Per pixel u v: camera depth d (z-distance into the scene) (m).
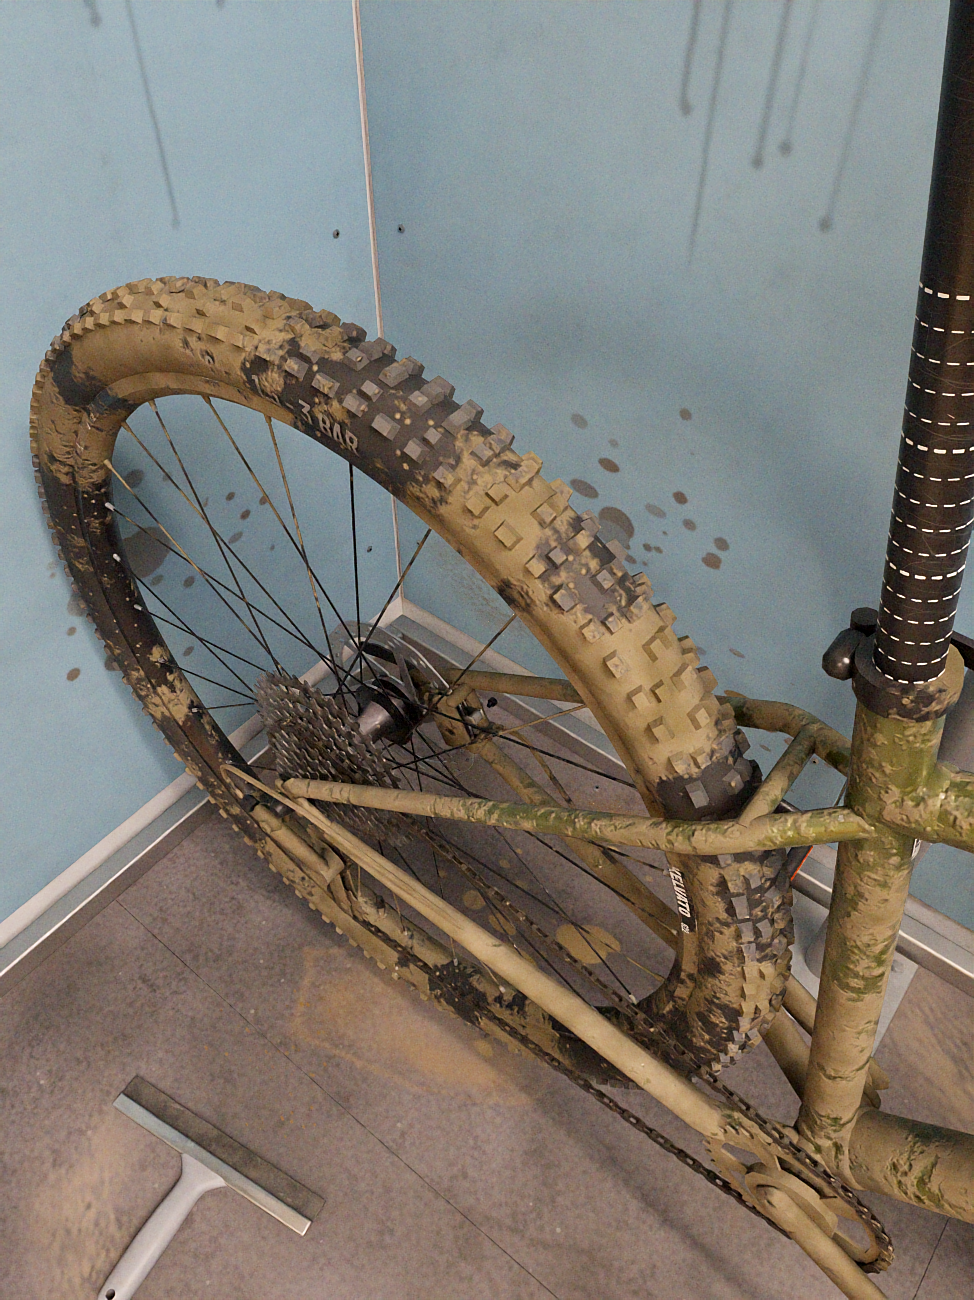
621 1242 0.924
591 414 1.017
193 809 1.219
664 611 0.478
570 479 1.094
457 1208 0.944
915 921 1.118
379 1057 1.044
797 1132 0.645
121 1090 1.017
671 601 1.107
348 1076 1.030
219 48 0.811
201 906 1.165
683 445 0.963
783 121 0.718
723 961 0.552
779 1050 0.678
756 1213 0.680
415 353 1.135
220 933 1.141
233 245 0.922
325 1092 1.019
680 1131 0.994
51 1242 0.917
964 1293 0.892
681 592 1.088
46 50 0.700
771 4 0.674
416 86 0.909
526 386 1.052
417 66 0.895
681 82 0.749
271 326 0.496
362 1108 1.008
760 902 0.518
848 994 0.506
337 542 1.285
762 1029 0.611
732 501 0.965
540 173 0.881
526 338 1.011
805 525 0.926
